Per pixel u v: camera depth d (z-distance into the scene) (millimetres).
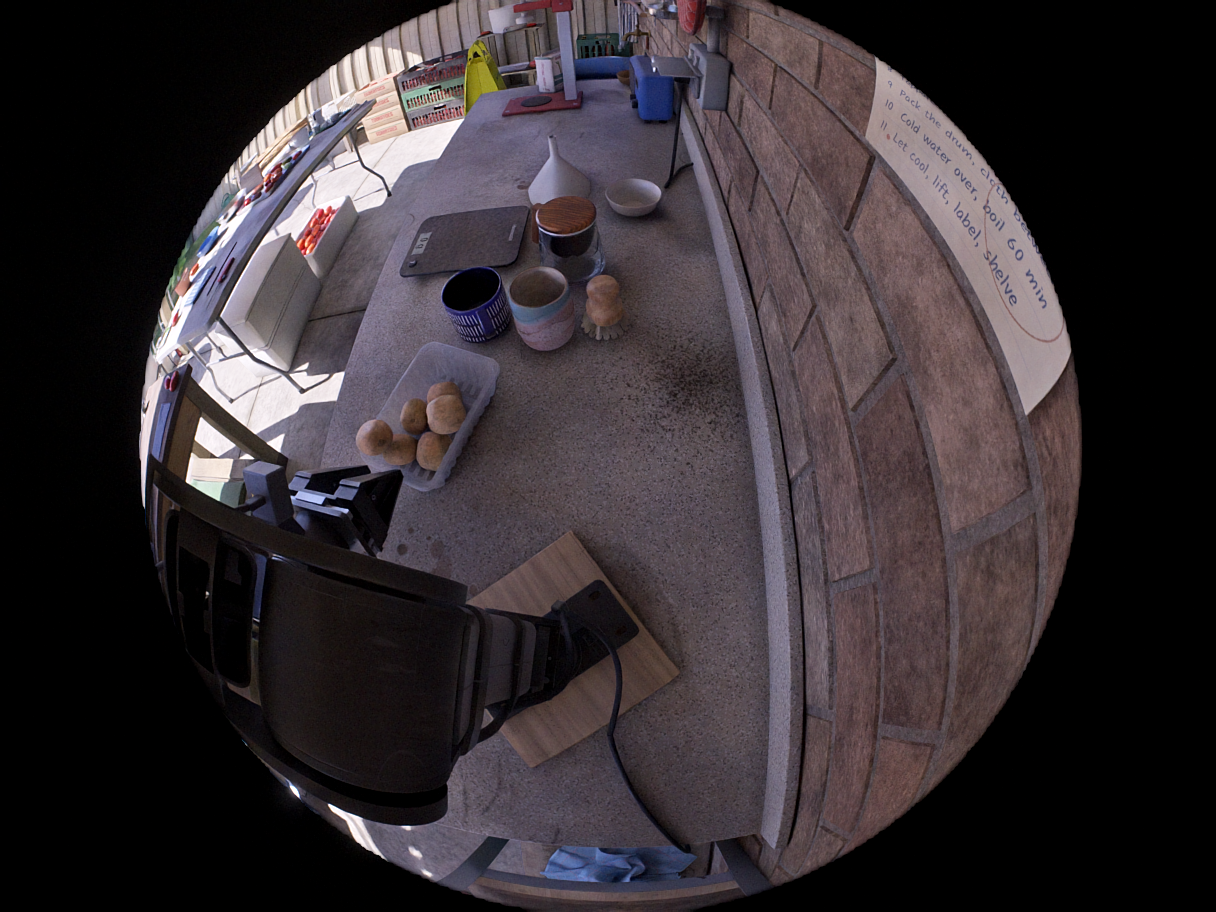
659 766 402
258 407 1697
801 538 424
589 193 773
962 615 167
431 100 2516
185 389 888
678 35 779
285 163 1404
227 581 179
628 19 1609
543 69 950
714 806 374
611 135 885
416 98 2457
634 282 670
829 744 297
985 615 145
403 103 2515
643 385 594
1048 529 102
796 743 346
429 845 933
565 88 942
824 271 342
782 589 423
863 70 165
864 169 235
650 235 717
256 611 253
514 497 537
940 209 158
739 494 528
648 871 575
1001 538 144
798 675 376
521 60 2663
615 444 561
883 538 267
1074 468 80
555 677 382
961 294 169
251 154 2463
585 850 612
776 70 328
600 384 596
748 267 582
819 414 381
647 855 600
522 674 287
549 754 402
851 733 261
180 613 65
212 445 1629
